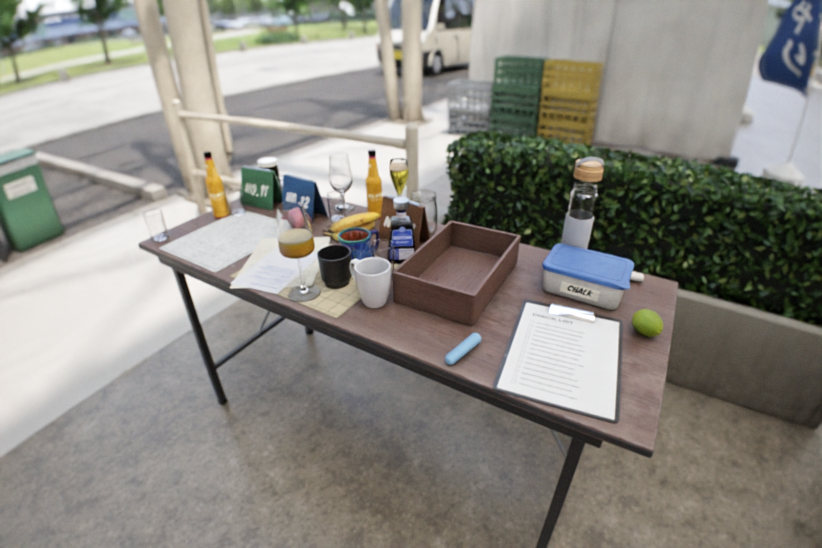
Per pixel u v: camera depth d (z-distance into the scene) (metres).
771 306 1.507
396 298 1.047
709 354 1.610
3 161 2.560
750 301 1.543
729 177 1.451
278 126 2.323
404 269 1.056
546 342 0.920
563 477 0.874
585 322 0.977
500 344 0.922
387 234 1.319
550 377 0.832
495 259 1.218
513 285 1.118
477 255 1.239
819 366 1.398
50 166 4.550
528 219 1.848
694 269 1.603
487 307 1.037
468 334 0.951
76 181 4.120
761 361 1.511
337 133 2.140
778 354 1.465
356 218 1.318
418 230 1.245
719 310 1.519
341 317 1.007
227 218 1.489
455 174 1.922
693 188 1.522
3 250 2.862
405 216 1.164
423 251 1.128
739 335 1.517
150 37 3.040
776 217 1.341
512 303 1.050
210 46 3.121
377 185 1.412
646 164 1.664
